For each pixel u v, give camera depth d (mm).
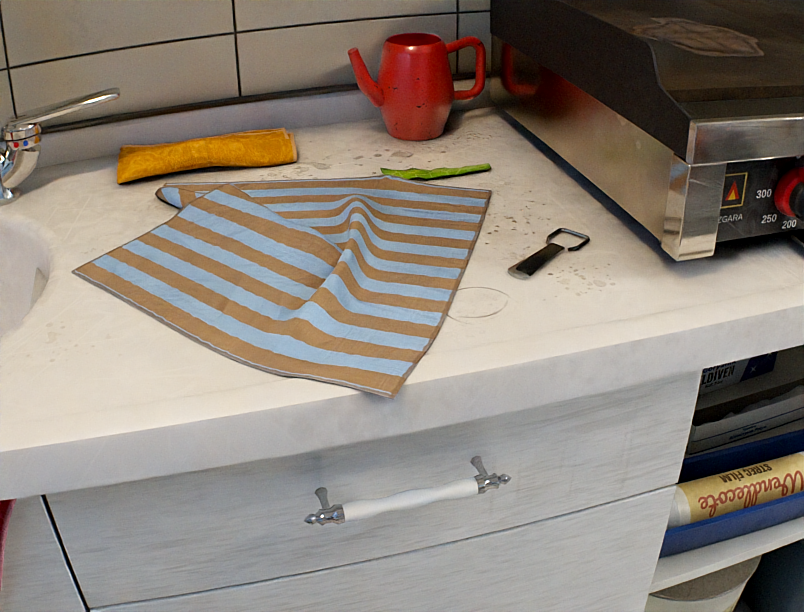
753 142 735
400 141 1109
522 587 899
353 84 1166
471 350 699
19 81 1034
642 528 909
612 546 909
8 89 1034
